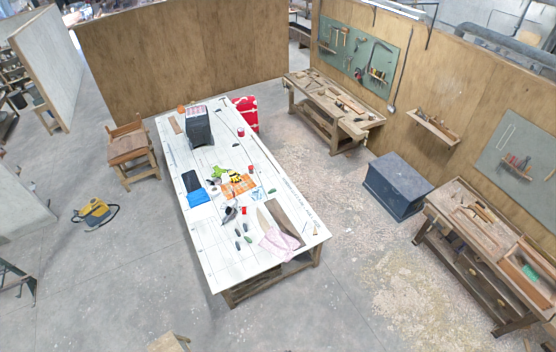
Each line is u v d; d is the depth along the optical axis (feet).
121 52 15.355
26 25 14.968
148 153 13.791
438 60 9.663
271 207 10.079
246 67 20.710
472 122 9.382
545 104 6.748
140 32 15.153
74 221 12.167
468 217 9.255
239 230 9.496
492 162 9.111
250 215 9.925
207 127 11.693
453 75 9.343
